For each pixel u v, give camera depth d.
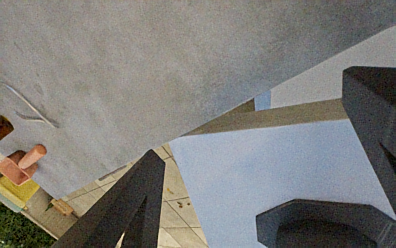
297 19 0.121
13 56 0.271
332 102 0.256
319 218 0.332
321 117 0.244
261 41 0.136
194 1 0.138
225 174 0.375
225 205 0.440
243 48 0.144
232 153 0.334
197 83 0.177
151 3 0.151
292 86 0.611
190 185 0.449
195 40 0.154
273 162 0.309
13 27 0.234
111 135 0.291
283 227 0.381
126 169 1.880
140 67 0.193
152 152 0.078
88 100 0.261
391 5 0.102
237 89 0.165
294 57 0.134
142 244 0.071
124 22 0.170
